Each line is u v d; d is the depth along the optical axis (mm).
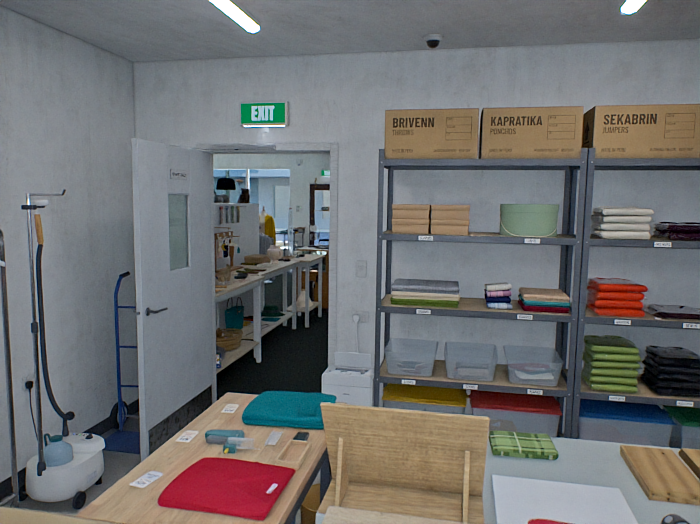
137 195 3252
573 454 1894
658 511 1550
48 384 2929
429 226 3572
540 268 3759
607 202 3629
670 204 3554
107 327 4011
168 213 3592
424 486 1616
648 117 3113
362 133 3905
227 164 14303
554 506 1522
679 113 3080
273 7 2967
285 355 6077
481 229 3810
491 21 3150
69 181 3569
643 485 1658
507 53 3655
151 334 3437
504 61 3664
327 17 3118
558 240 3245
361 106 3886
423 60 3768
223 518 1383
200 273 4057
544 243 3263
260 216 11264
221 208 6243
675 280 3596
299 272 8084
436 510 1518
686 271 3577
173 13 3085
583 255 3223
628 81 3527
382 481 1640
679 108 3077
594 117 3173
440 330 3942
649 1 2807
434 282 3641
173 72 4143
